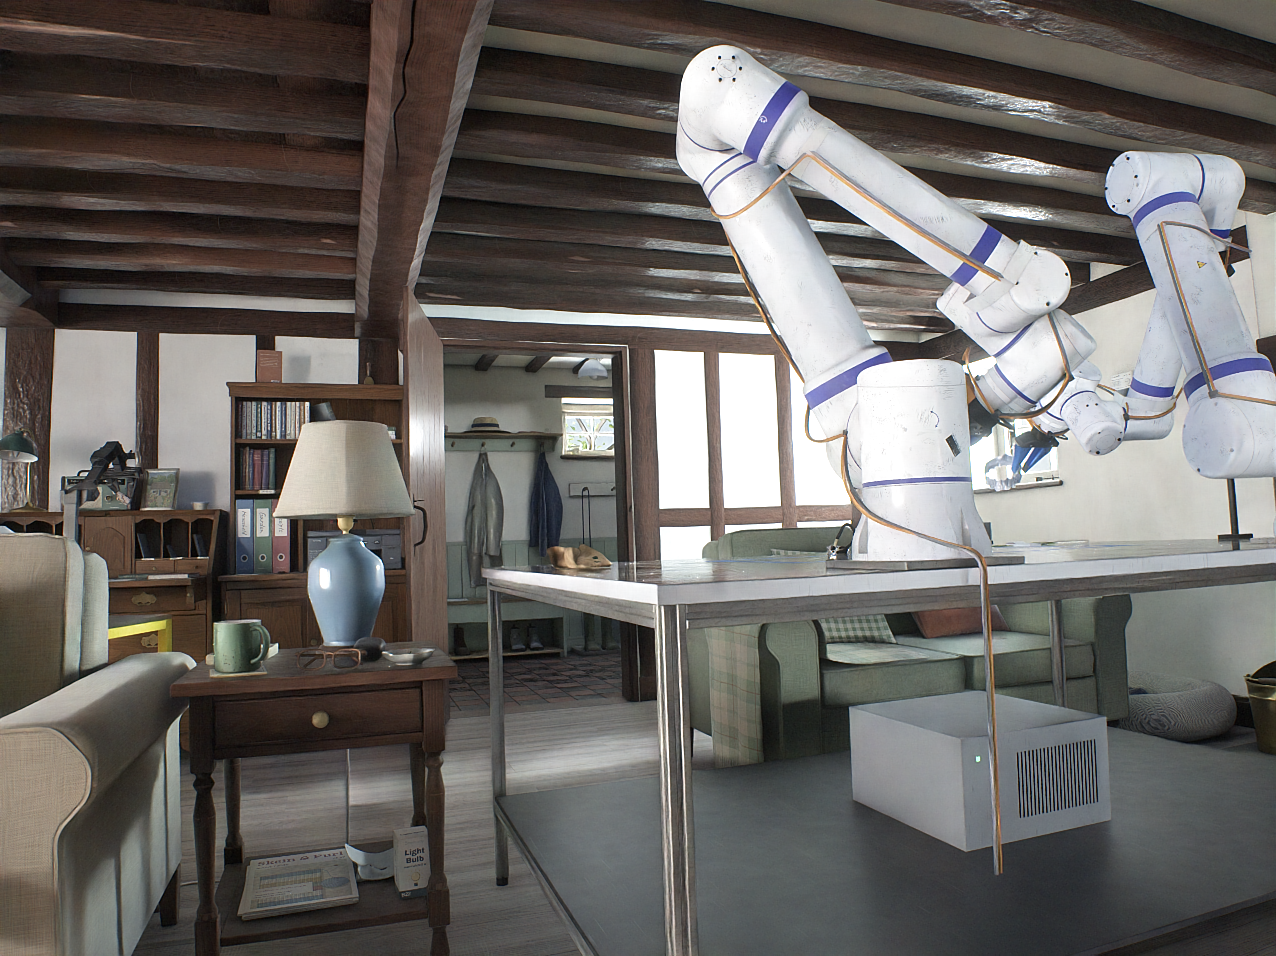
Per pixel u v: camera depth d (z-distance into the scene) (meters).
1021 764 1.696
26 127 2.428
